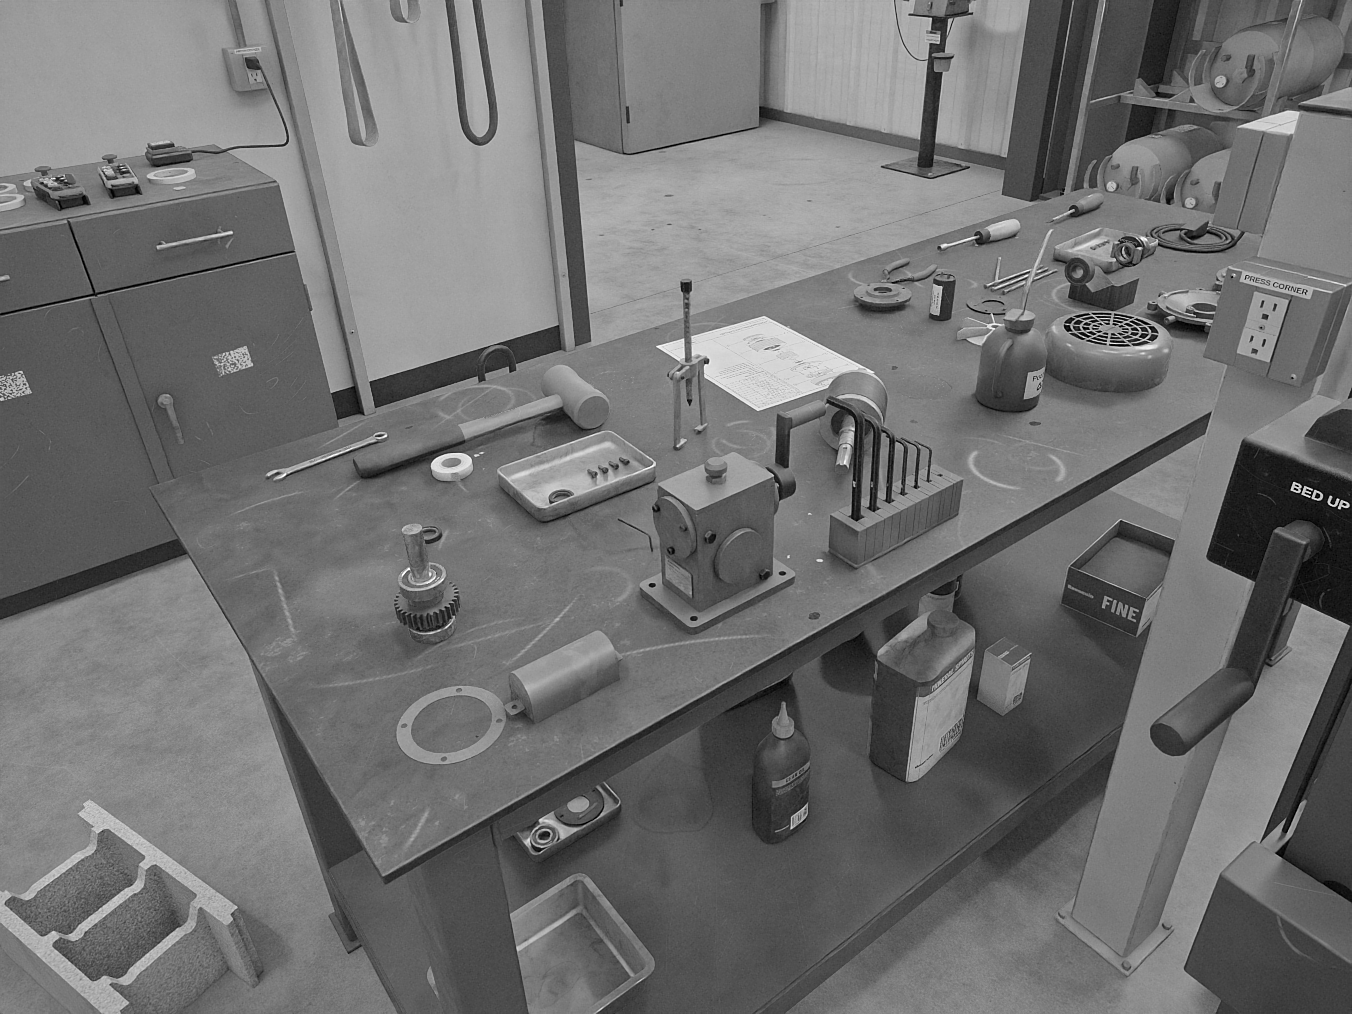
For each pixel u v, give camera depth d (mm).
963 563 1204
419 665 975
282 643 1011
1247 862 747
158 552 2668
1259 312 1046
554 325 3738
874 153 6174
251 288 2482
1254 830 1839
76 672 2322
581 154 6421
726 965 1431
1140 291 1735
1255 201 1064
